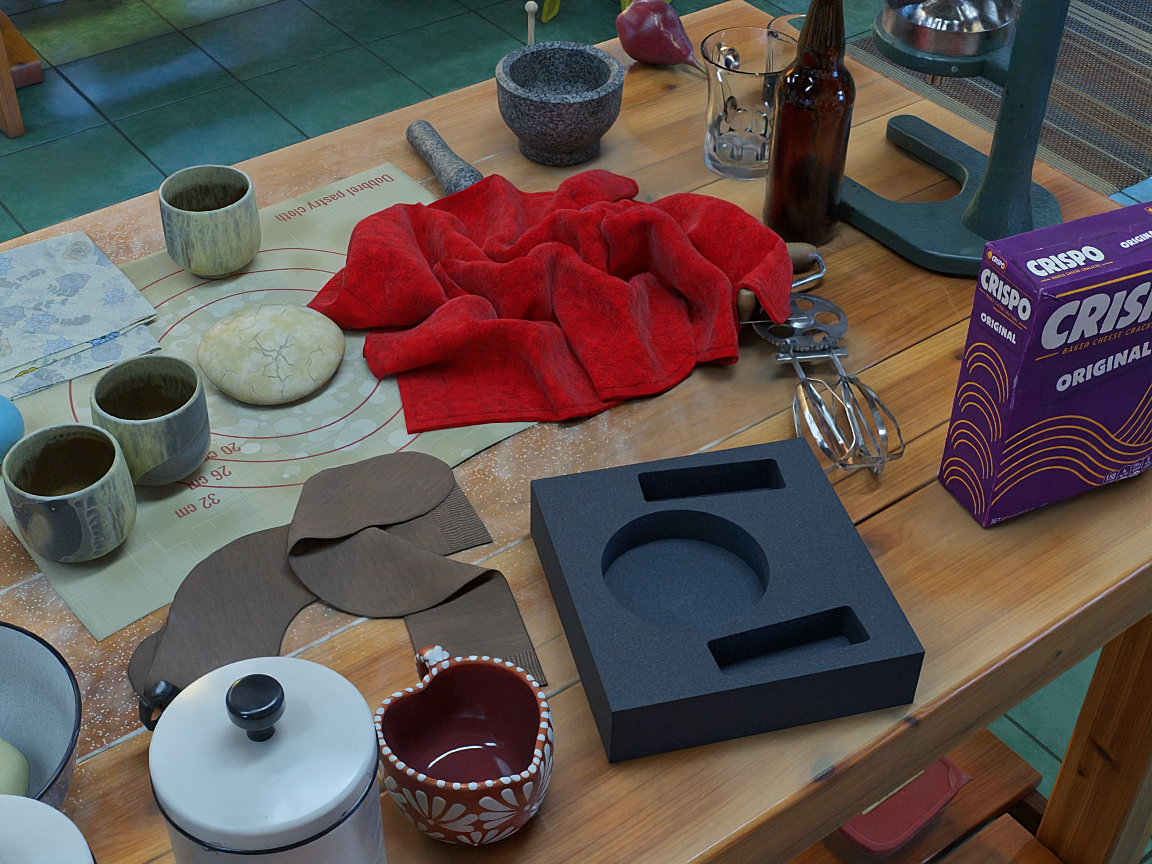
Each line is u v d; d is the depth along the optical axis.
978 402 1.121
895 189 1.520
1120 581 1.123
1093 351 1.089
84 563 1.116
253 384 1.240
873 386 1.286
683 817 0.961
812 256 1.398
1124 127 3.439
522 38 3.721
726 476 1.143
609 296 1.282
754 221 1.362
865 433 1.241
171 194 1.373
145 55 3.630
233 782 0.773
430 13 3.815
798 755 0.998
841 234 1.457
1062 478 1.152
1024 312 1.044
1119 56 3.700
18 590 1.096
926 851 1.754
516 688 0.969
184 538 1.137
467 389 1.264
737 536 1.092
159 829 0.947
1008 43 1.371
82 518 1.070
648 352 1.276
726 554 1.103
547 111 1.478
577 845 0.944
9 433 1.160
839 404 1.268
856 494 1.187
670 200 1.410
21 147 3.306
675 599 1.069
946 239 1.411
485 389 1.264
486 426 1.235
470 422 1.233
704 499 1.105
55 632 1.067
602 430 1.238
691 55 1.678
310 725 0.800
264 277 1.387
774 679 0.980
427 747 0.982
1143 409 1.150
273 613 1.080
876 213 1.441
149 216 1.462
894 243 1.424
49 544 1.082
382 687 1.036
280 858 0.775
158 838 0.942
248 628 1.069
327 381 1.278
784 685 0.984
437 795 0.894
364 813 0.805
